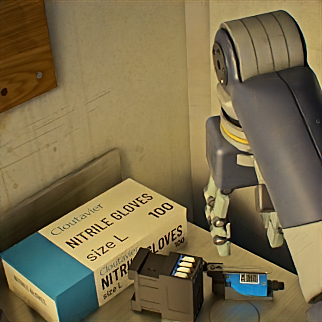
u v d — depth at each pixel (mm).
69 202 966
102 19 918
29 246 840
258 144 470
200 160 1218
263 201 532
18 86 825
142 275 773
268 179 463
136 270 773
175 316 791
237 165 581
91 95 952
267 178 464
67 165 962
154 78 1052
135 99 1032
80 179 968
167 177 1175
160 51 1041
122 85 997
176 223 885
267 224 715
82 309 800
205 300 823
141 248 808
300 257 431
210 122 592
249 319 790
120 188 945
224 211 637
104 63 950
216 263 818
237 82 492
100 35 925
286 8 950
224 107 540
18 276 817
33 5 801
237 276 820
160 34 1027
